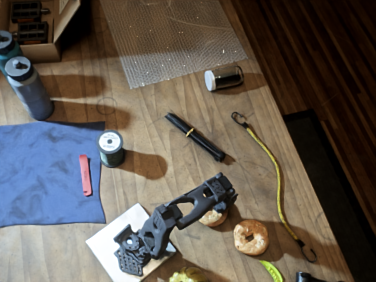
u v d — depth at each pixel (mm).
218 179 874
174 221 788
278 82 2342
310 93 2321
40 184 1070
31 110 1109
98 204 1054
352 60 2456
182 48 1318
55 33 1186
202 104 1221
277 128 1199
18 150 1111
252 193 1098
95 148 1128
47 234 1011
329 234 1058
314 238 1051
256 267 1006
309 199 1100
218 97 1237
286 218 1071
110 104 1200
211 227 1046
